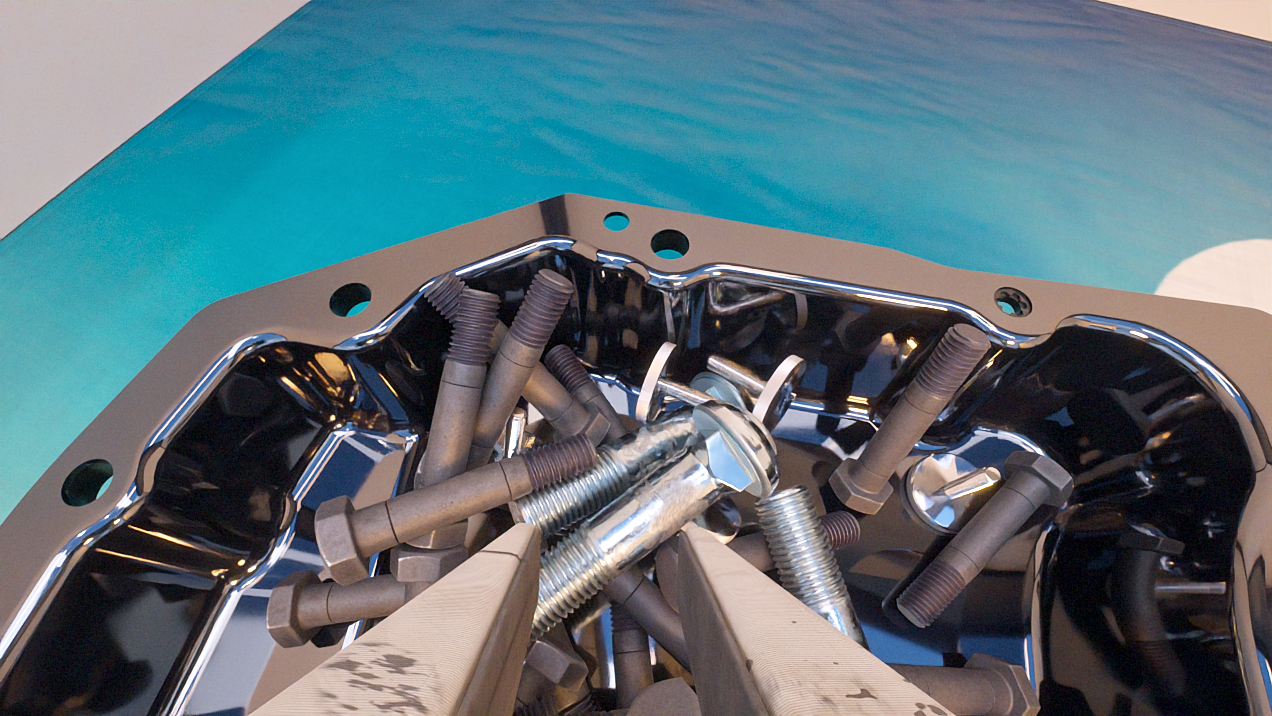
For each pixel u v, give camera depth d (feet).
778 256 0.560
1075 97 1.032
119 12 0.897
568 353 0.680
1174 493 0.520
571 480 0.524
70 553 0.421
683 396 0.598
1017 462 0.611
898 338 0.580
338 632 0.547
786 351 0.639
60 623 0.417
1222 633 0.406
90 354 0.758
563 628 0.552
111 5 0.883
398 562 0.468
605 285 0.589
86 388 0.731
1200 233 0.864
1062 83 1.053
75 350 0.761
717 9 1.177
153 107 0.996
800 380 0.601
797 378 0.583
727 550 0.306
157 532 0.467
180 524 0.483
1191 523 0.476
